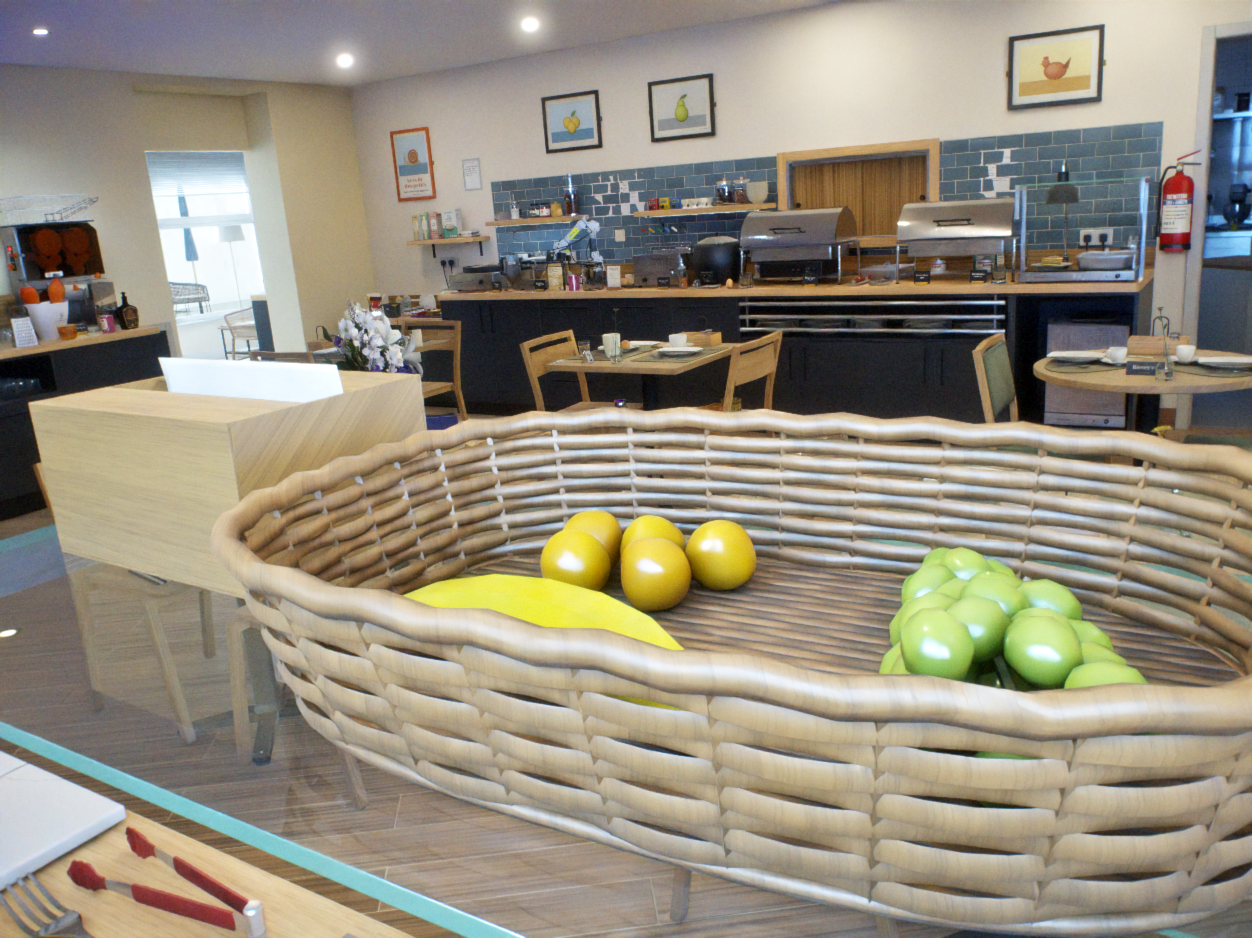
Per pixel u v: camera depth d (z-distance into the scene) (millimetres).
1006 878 216
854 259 6362
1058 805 206
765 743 226
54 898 888
